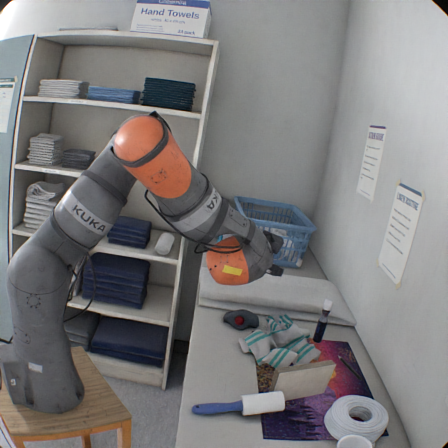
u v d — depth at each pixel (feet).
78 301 6.980
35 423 2.842
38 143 6.274
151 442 5.928
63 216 2.833
